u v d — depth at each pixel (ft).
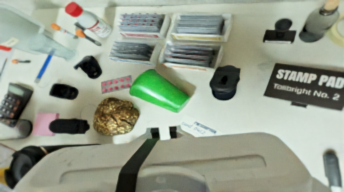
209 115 1.266
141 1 1.701
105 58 1.703
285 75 1.113
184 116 1.319
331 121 1.031
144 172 0.383
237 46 1.304
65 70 1.851
